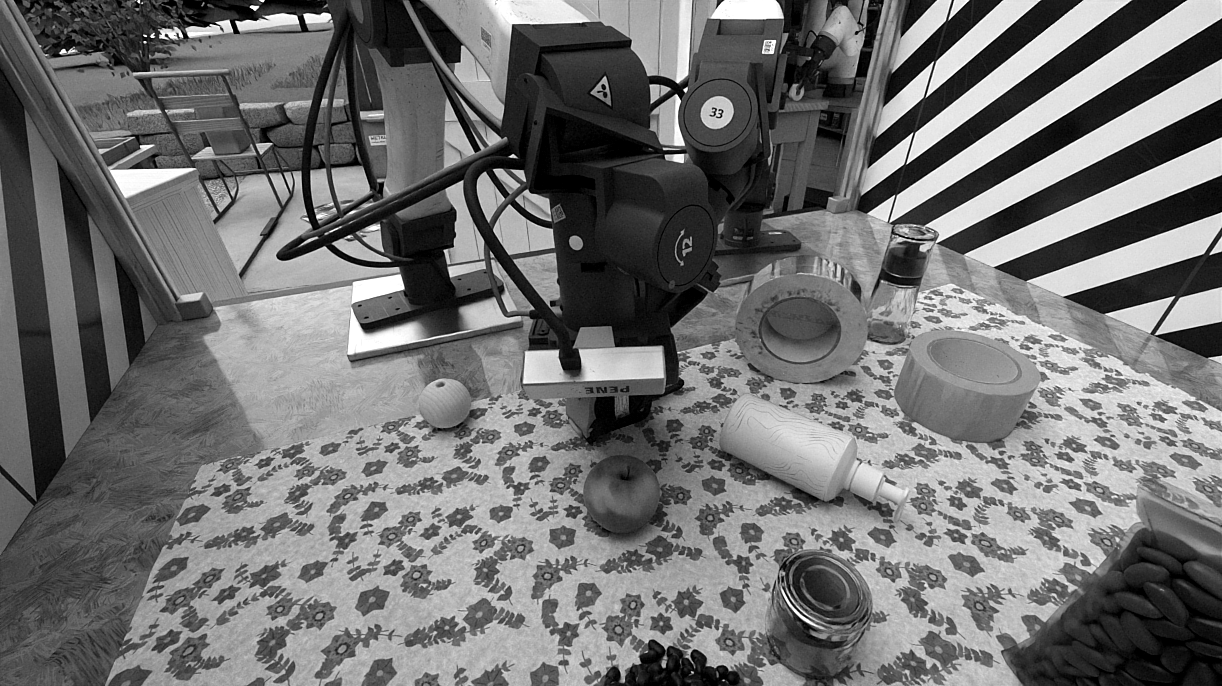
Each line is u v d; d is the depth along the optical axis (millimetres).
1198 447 494
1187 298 628
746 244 862
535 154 303
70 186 591
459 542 410
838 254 887
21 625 361
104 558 405
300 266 2903
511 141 323
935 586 377
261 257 3009
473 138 464
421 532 420
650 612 362
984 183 823
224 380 597
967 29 796
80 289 568
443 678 327
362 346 635
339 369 614
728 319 706
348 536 417
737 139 365
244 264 2868
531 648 343
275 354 641
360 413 547
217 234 1487
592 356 323
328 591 376
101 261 615
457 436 513
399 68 459
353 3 429
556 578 385
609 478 395
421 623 358
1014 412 483
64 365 519
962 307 724
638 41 1878
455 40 465
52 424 487
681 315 492
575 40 299
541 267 849
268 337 674
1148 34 609
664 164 302
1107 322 694
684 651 341
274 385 589
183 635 350
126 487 465
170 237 1325
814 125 2416
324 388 584
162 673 330
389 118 527
